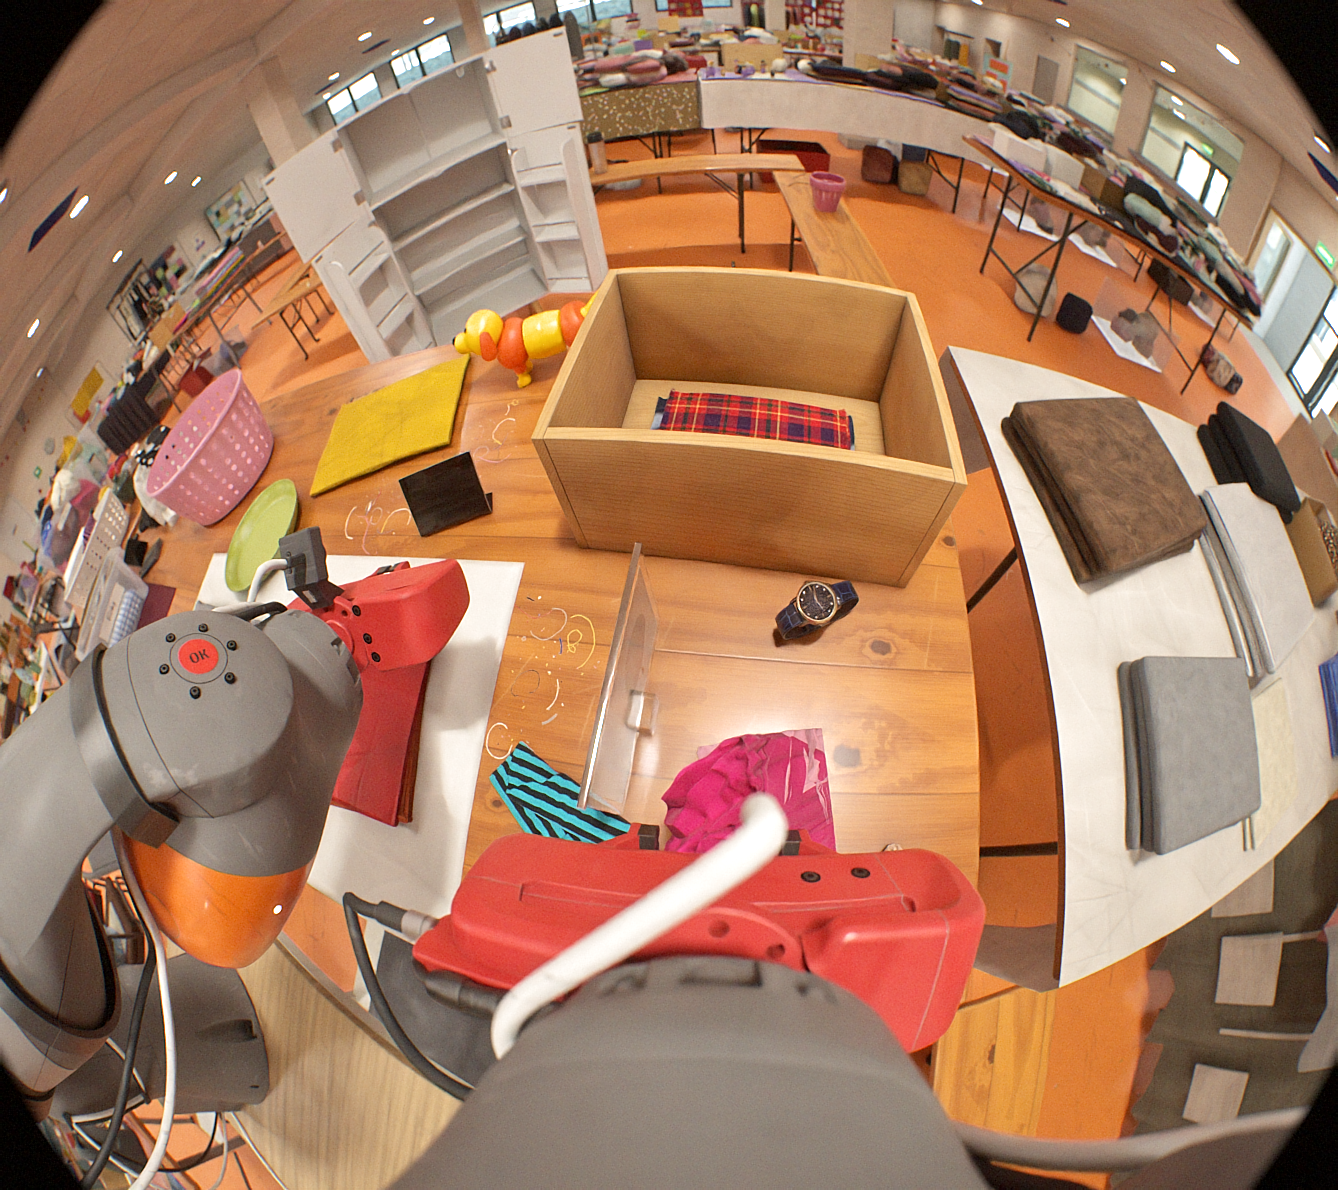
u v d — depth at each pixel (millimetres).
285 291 2097
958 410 704
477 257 1624
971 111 1589
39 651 1021
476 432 606
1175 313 1928
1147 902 255
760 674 428
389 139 1095
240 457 608
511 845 175
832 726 401
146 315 2527
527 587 494
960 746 375
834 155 2837
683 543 459
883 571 427
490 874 150
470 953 119
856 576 446
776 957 116
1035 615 426
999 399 535
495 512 541
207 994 256
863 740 392
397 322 1392
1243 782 216
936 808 357
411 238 1391
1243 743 233
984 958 441
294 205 859
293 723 162
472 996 102
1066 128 1493
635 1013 60
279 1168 187
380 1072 293
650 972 73
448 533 539
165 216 3893
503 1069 53
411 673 445
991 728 1058
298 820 161
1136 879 271
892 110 1753
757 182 2541
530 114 1106
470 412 627
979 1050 427
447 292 1803
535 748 423
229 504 640
